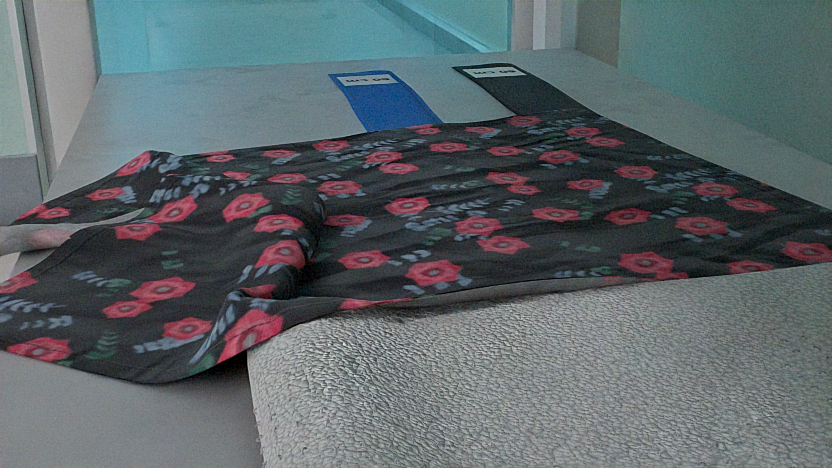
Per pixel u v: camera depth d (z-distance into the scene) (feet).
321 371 1.062
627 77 2.998
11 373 1.283
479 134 2.370
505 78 2.991
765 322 1.211
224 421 1.159
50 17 3.133
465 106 2.676
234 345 1.190
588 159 2.128
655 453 0.958
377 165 2.127
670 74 4.306
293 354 1.113
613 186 1.947
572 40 3.536
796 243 1.632
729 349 1.155
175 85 3.028
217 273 1.558
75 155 2.287
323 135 2.413
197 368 1.211
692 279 1.329
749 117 3.703
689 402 1.049
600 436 0.988
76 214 1.871
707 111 2.563
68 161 2.240
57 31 3.151
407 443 0.945
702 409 1.035
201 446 1.110
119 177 2.064
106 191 2.003
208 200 1.795
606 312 1.238
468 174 2.043
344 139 2.354
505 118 2.510
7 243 1.665
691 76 4.120
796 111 3.402
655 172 2.028
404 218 1.803
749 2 3.634
